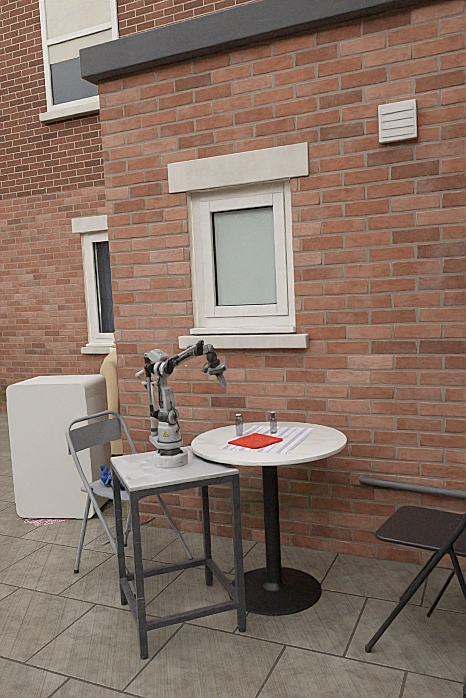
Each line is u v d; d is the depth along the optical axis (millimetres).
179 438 2428
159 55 3081
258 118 2970
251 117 2985
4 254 7100
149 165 3258
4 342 7260
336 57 2780
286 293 3059
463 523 1974
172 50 3047
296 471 3095
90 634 2424
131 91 3252
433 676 2065
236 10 2883
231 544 3222
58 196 6672
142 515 3538
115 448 5065
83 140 6448
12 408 3668
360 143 2778
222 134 3059
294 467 3100
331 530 3050
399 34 2654
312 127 2864
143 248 3331
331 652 2227
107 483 2878
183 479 2240
